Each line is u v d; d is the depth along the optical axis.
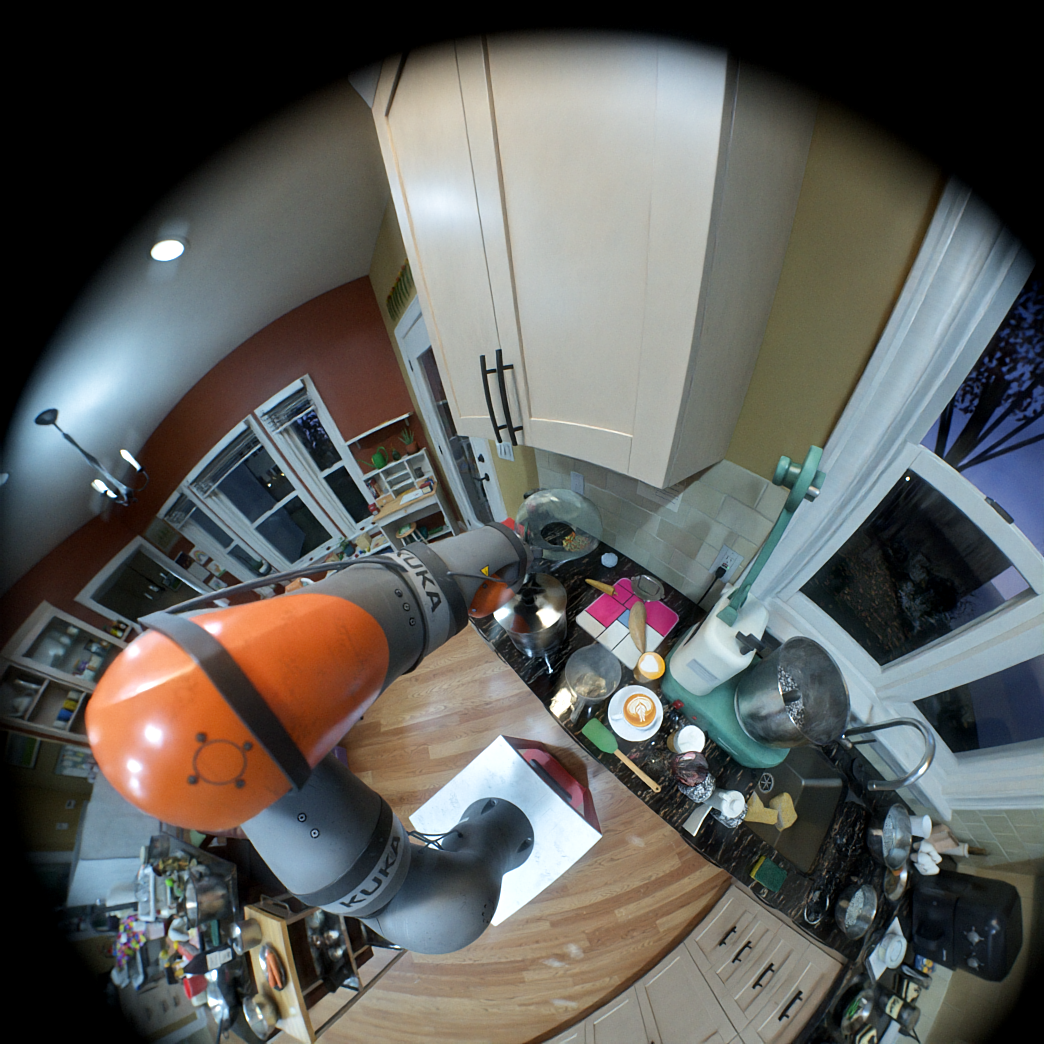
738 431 0.322
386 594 0.160
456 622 0.255
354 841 0.104
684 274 0.066
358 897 0.082
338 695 0.096
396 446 1.544
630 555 0.871
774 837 0.468
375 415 1.218
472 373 0.343
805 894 0.229
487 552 0.289
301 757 0.064
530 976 0.515
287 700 0.063
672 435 0.214
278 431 0.771
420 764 1.269
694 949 0.466
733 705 0.479
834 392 0.141
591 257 0.084
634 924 0.705
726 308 0.094
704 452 0.298
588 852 0.988
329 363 0.677
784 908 0.227
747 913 0.475
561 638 0.667
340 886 0.073
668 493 0.566
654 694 0.591
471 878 0.216
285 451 0.944
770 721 0.339
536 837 0.501
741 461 0.363
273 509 1.234
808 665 0.395
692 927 0.637
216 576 1.099
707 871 0.833
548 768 1.151
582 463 0.717
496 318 0.198
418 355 0.775
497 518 1.647
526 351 0.238
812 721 0.359
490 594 0.356
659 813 0.444
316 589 0.103
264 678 0.054
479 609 0.364
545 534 0.989
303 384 0.654
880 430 0.116
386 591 0.161
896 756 0.254
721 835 0.388
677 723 0.561
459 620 0.258
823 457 0.218
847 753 0.412
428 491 1.761
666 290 0.086
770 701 0.340
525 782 0.589
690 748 0.434
